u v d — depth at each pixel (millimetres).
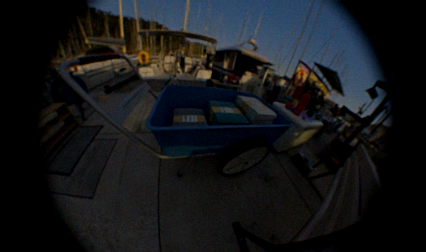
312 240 118
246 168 891
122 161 721
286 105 1076
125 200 494
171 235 423
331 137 2492
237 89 3811
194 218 547
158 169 783
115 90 1860
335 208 179
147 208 514
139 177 672
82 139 688
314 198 711
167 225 467
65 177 352
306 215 572
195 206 619
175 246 374
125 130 348
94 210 337
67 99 588
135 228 383
